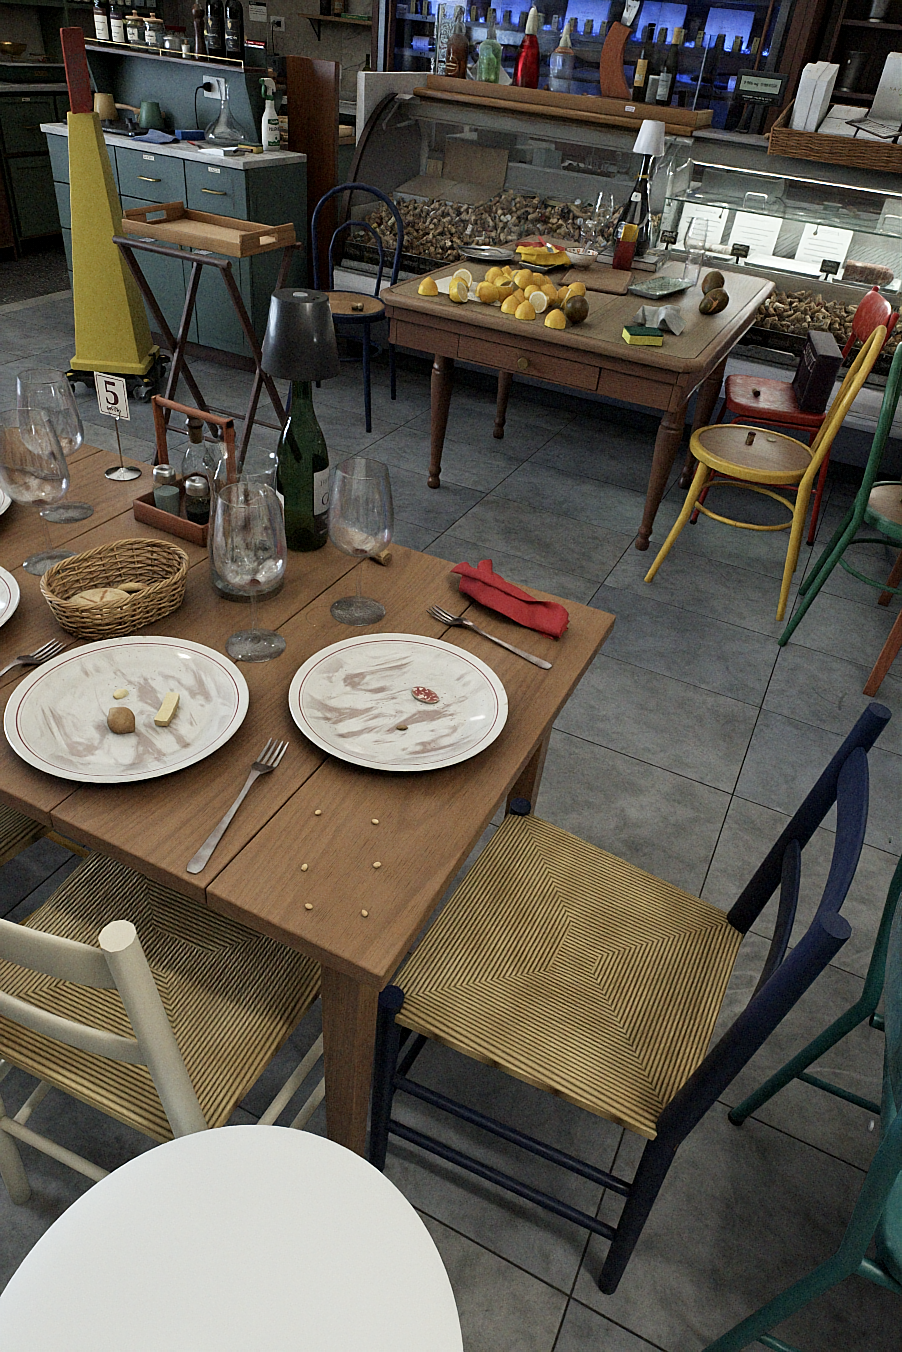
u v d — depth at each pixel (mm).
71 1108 1412
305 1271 655
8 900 1715
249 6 6306
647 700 2429
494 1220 1339
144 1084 993
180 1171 706
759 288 3253
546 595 1349
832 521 3489
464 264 3113
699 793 2147
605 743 2264
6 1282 1218
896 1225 941
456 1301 1250
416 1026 1094
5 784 934
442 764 983
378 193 3604
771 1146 1469
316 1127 1424
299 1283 648
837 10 4932
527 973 1167
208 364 4268
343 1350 619
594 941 1220
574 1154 1429
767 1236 1357
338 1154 732
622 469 3710
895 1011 854
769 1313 1037
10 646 1124
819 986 1732
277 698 1090
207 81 3962
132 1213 677
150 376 3822
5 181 5286
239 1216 681
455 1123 1451
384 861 898
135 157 3832
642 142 3149
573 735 2281
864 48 4952
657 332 2505
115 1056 839
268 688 1105
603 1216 1358
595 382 2591
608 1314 1255
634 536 3223
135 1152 1368
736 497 3589
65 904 1174
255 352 2971
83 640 1148
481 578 1271
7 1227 1271
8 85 5073
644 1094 1038
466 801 978
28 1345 607
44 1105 1412
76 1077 993
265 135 3887
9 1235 1263
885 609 2963
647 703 2418
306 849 901
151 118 3957
